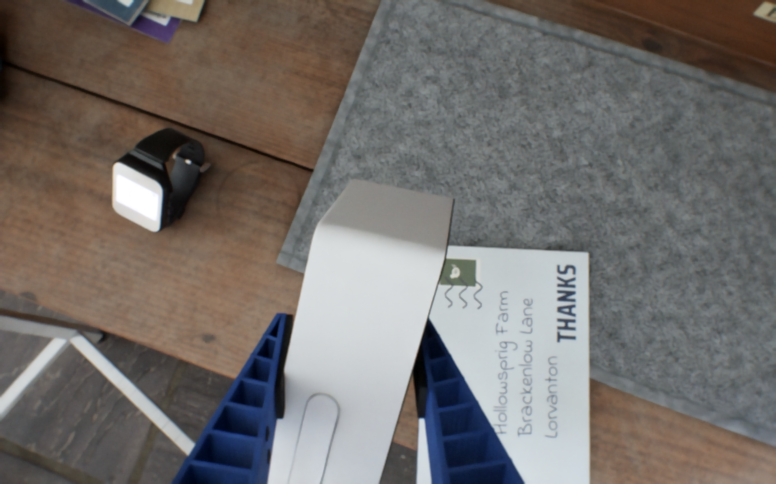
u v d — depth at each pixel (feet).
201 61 1.643
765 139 1.556
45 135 1.606
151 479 4.119
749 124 1.565
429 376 0.560
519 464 1.411
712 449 1.417
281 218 1.549
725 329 1.460
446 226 0.576
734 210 1.519
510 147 1.562
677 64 1.603
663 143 1.558
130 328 1.498
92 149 1.596
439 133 1.575
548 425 1.421
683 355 1.449
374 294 0.527
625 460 1.415
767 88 1.600
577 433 1.419
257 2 1.677
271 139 1.594
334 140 1.575
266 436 0.499
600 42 1.618
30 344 4.317
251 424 0.524
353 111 1.590
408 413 1.444
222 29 1.662
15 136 1.608
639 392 1.433
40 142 1.603
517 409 1.429
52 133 1.607
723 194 1.528
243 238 1.540
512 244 1.511
